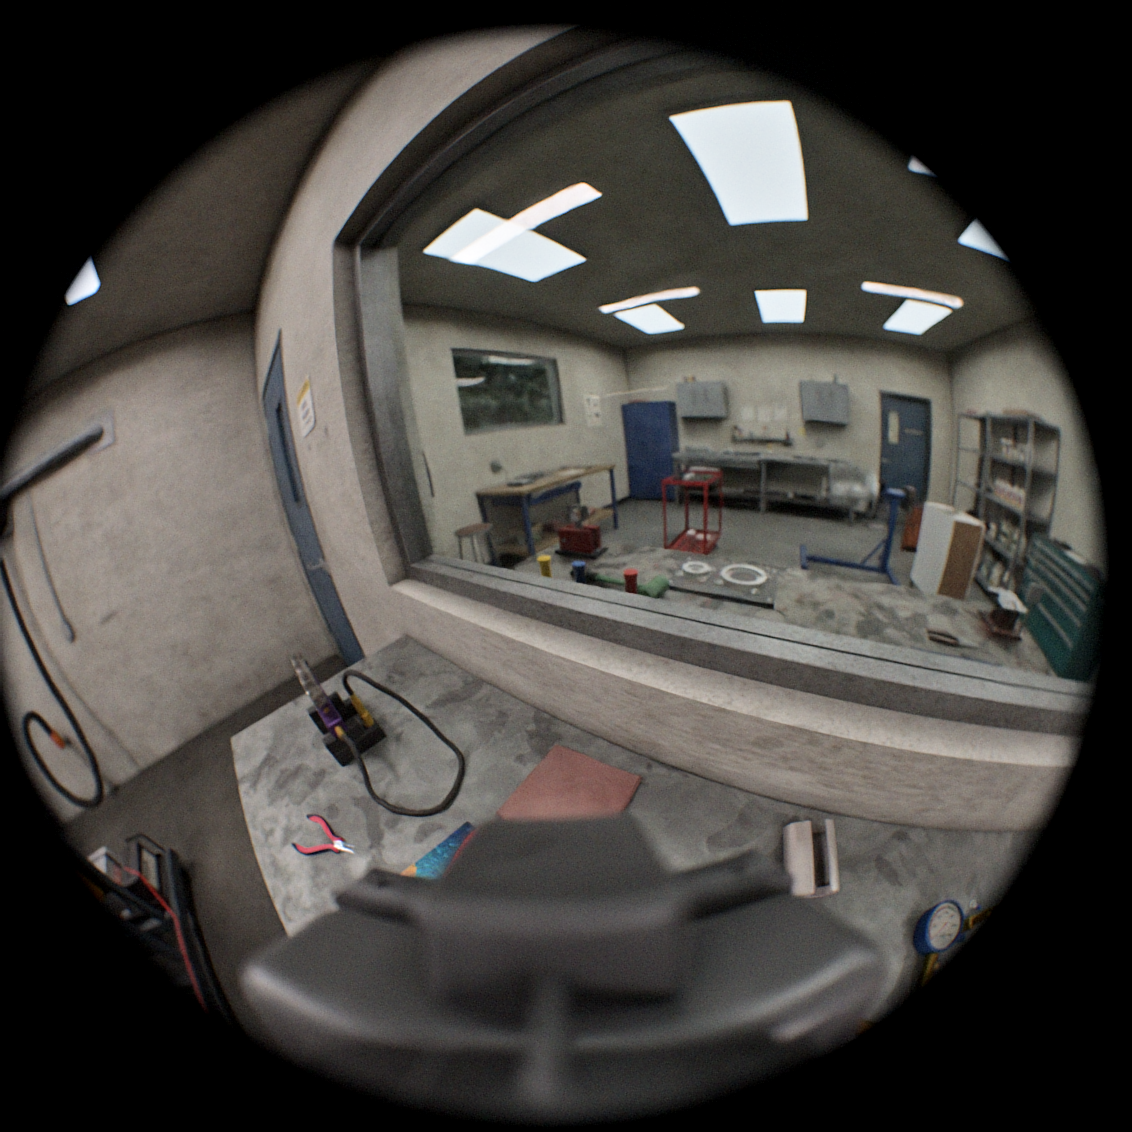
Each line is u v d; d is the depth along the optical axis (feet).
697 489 16.976
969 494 6.308
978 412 3.795
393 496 2.468
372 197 1.059
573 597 1.780
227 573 5.497
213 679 5.232
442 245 4.674
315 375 2.306
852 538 10.333
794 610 2.315
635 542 12.945
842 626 1.963
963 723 0.509
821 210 2.174
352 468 2.334
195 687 4.796
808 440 13.108
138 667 3.481
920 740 0.590
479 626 1.940
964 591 4.168
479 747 1.660
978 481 5.064
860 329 7.697
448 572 2.396
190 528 4.575
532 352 11.889
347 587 3.861
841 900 0.480
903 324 5.213
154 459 3.460
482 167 1.042
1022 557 2.674
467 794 1.375
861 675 0.843
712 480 9.274
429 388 8.947
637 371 17.480
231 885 1.848
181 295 1.991
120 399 2.201
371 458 2.379
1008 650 0.842
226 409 4.646
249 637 6.070
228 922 1.242
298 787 1.329
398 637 3.132
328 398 2.240
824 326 8.850
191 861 1.826
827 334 9.718
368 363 2.006
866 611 2.027
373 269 1.704
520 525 12.058
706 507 8.939
